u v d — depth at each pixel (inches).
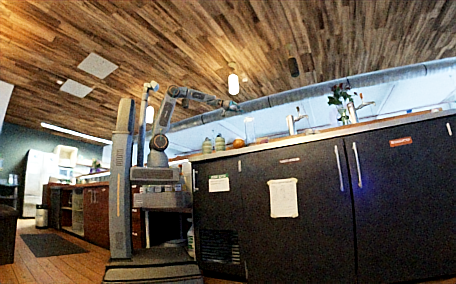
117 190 38.59
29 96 111.52
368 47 95.20
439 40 77.64
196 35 89.36
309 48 100.60
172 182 47.24
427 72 119.21
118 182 39.09
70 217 107.77
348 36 88.71
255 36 92.33
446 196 26.36
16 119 141.03
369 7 68.25
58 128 163.48
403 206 30.57
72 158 201.26
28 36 64.50
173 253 43.78
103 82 116.40
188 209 56.16
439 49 84.70
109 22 72.26
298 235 39.48
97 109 151.12
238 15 78.84
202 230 55.55
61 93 118.18
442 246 24.67
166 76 120.75
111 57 95.23
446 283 22.12
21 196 143.73
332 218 37.03
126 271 31.84
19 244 58.13
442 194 26.88
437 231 25.90
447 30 69.12
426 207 28.11
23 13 52.58
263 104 185.78
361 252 32.57
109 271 30.54
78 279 40.05
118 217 37.19
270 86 141.17
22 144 156.11
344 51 100.99
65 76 101.51
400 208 30.79
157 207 56.61
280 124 299.78
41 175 155.50
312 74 125.99
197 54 103.39
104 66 100.99
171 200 54.57
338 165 37.33
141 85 126.85
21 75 88.29
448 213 25.49
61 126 173.84
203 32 87.96
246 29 87.50
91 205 82.13
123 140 41.75
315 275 35.65
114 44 86.39
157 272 33.91
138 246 62.02
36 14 55.53
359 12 72.09
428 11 61.59
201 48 98.95
